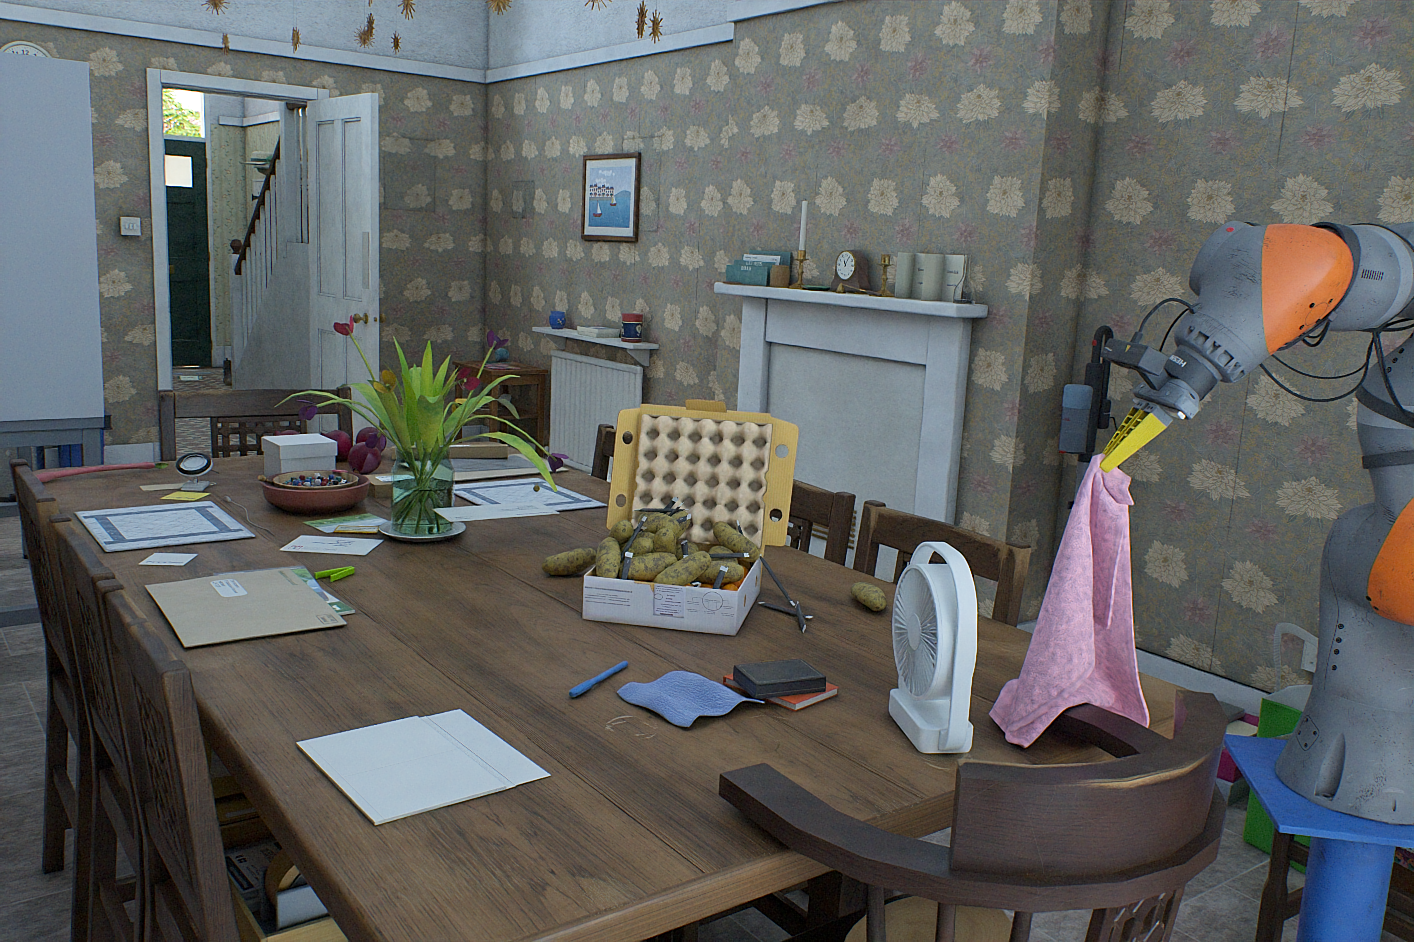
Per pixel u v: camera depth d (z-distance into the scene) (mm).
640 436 2112
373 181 5804
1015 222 3575
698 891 1130
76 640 1919
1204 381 1406
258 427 3248
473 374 6455
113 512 2396
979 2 3628
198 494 2607
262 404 3245
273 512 2485
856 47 4068
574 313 6235
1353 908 1774
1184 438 3448
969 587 1395
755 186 4560
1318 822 1675
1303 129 3110
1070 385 3487
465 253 6964
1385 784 1686
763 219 4535
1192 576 3458
